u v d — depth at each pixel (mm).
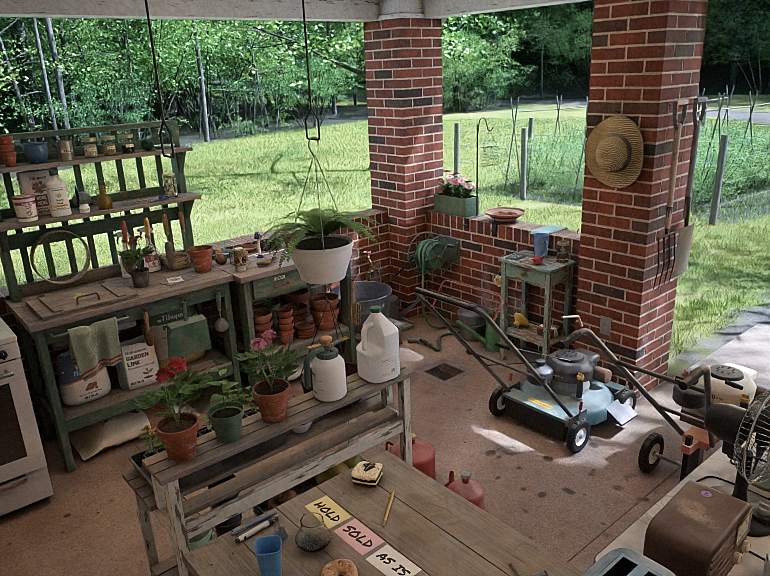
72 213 3484
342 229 4946
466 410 3894
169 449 2069
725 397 2961
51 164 3333
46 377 3262
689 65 3439
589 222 3809
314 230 2411
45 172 3432
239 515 2563
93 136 3631
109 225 3770
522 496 3103
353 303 4328
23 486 3080
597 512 2972
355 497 1874
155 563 2510
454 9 4484
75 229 3653
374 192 5277
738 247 7445
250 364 2259
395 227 5181
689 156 3669
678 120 3494
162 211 3958
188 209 3938
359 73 14702
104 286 3582
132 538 2932
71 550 2873
